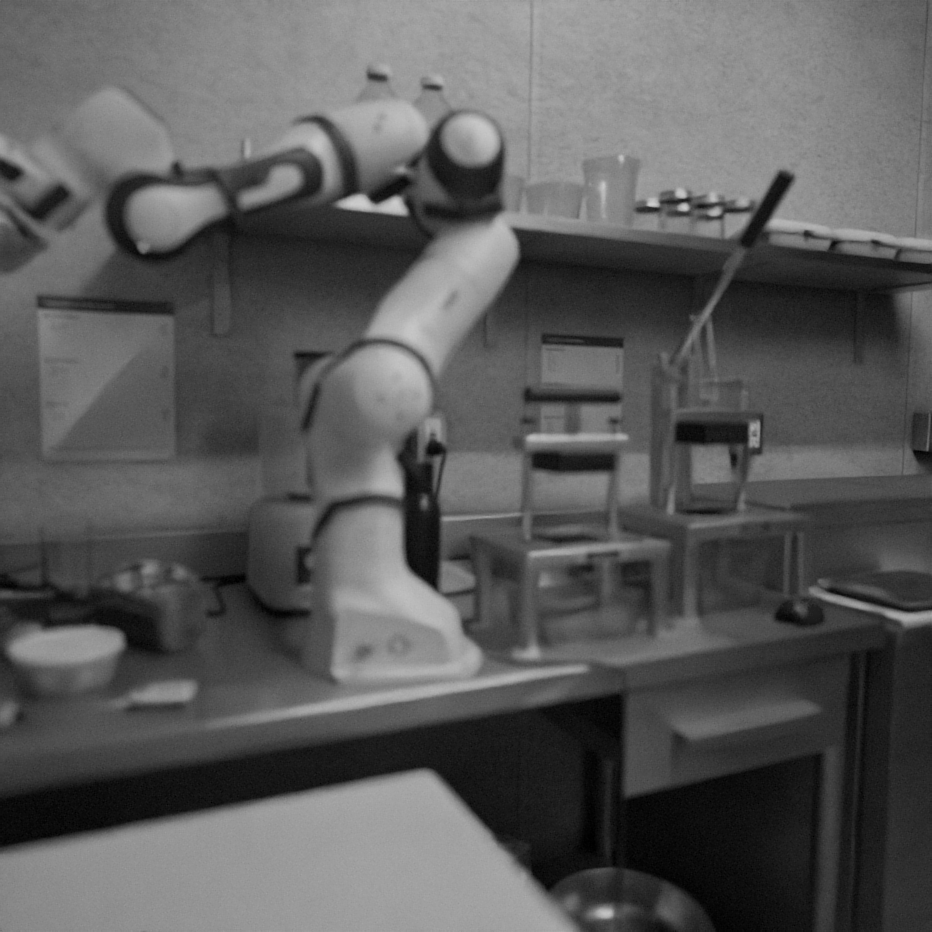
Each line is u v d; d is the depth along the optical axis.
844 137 2.075
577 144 1.749
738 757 1.126
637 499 1.888
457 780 1.744
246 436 1.502
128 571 1.077
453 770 1.738
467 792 1.756
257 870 0.629
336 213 1.314
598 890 1.567
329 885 0.610
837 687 1.199
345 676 0.929
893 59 2.128
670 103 1.843
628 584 1.462
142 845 0.662
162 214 0.885
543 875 1.748
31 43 1.312
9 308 1.327
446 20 1.604
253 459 1.511
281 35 1.474
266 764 1.565
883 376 2.202
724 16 1.888
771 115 1.969
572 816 1.878
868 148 2.114
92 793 1.437
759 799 1.509
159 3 1.386
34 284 1.340
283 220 1.369
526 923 0.568
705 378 1.945
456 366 1.669
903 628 1.246
